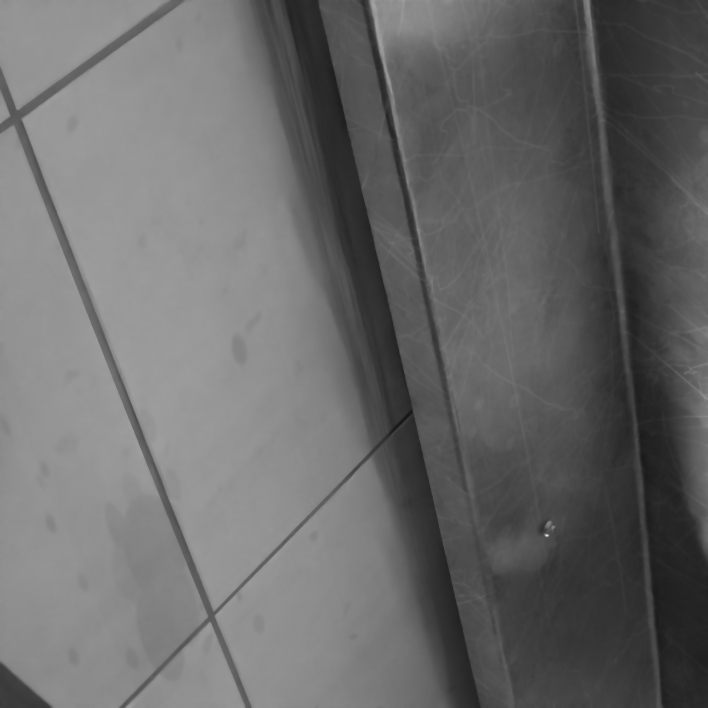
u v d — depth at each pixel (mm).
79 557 460
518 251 518
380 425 561
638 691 731
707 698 726
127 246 434
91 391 442
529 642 621
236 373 489
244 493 512
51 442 436
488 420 539
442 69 453
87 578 465
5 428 420
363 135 455
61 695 473
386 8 424
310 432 530
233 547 517
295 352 509
